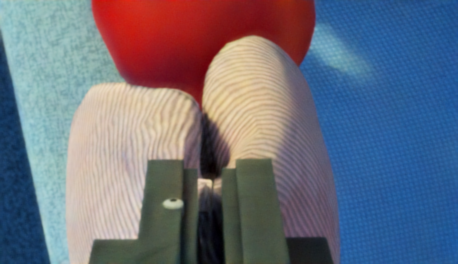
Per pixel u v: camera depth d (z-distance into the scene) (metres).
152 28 0.303
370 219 0.351
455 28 0.364
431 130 0.357
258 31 0.305
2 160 1.272
